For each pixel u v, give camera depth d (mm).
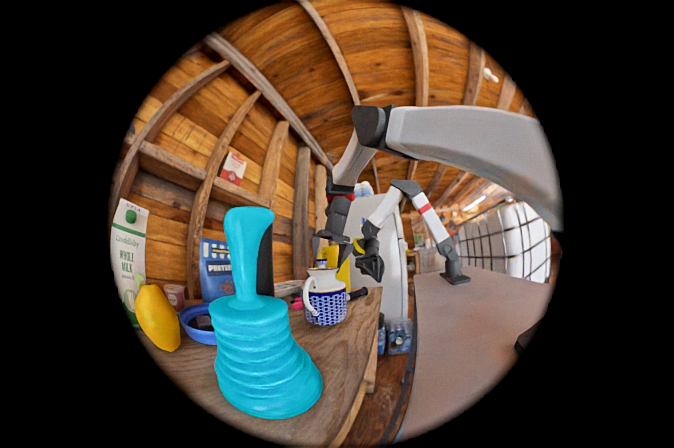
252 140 750
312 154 1624
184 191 340
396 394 295
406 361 603
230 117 530
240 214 108
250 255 112
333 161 1803
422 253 3128
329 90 784
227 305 85
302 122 1112
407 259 3945
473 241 988
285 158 1134
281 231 1000
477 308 117
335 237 342
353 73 617
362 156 257
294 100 843
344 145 1501
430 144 87
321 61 501
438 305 199
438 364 58
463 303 159
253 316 79
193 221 322
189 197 368
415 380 51
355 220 1598
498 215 547
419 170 1974
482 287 175
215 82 296
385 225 1457
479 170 56
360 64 527
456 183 2051
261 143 839
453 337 88
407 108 98
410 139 107
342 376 98
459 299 183
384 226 1459
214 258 306
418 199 449
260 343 72
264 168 848
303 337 203
